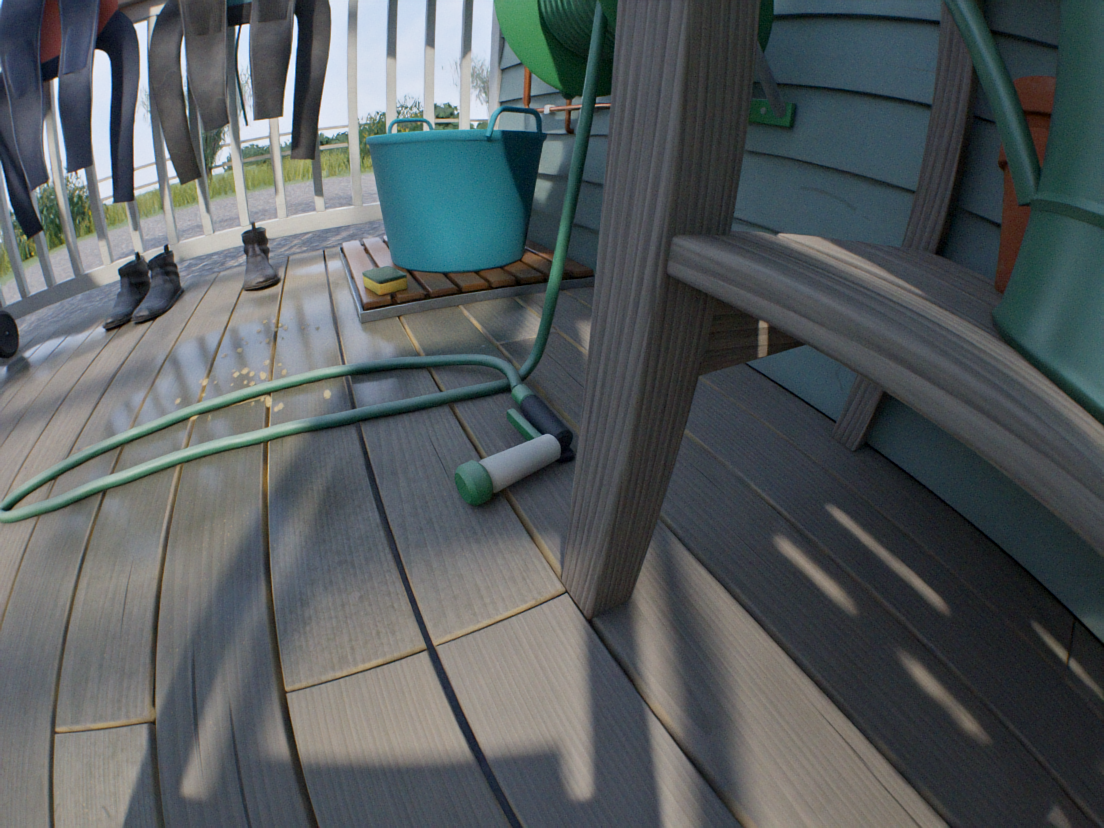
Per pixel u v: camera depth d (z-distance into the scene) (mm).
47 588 235
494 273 930
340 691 252
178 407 519
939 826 139
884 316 105
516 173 841
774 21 450
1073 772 109
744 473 477
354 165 1141
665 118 139
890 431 502
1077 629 228
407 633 301
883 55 340
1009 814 117
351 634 293
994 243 315
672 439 238
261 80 749
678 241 160
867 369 105
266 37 685
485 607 328
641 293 181
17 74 313
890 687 249
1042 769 132
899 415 488
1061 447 56
